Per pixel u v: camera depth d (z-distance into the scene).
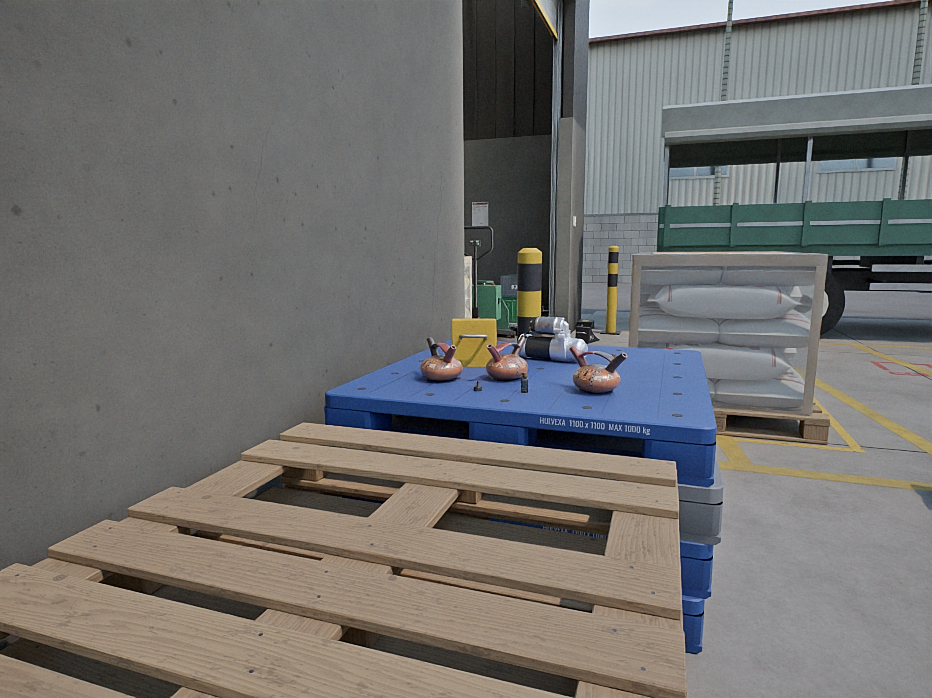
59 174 1.079
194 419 1.421
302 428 1.593
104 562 0.926
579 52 6.493
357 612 0.789
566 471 1.302
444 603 0.807
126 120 1.204
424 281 2.711
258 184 1.596
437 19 2.700
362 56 2.082
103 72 1.151
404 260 2.496
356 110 2.062
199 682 0.671
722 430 3.179
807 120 5.951
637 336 3.279
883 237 5.880
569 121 6.324
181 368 1.375
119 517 1.236
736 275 3.105
